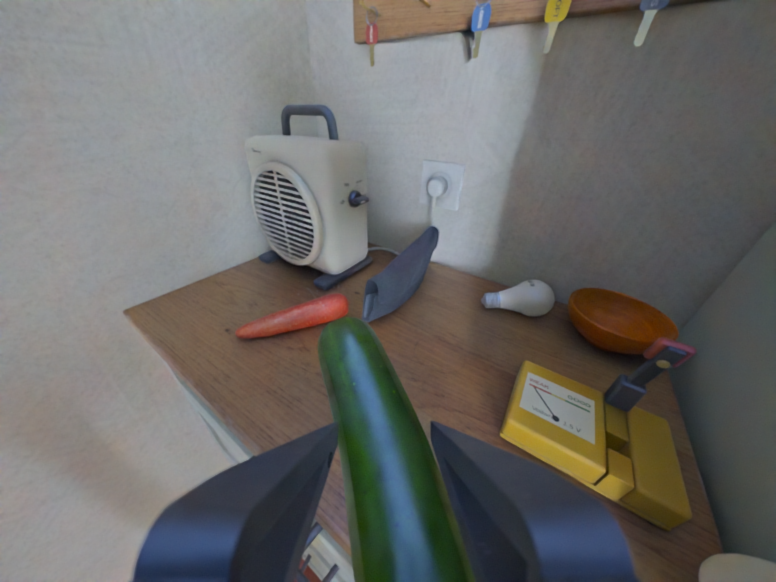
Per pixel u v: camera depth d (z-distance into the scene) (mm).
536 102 376
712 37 274
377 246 638
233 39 427
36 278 337
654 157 335
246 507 58
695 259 355
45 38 287
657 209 354
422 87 451
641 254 385
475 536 83
